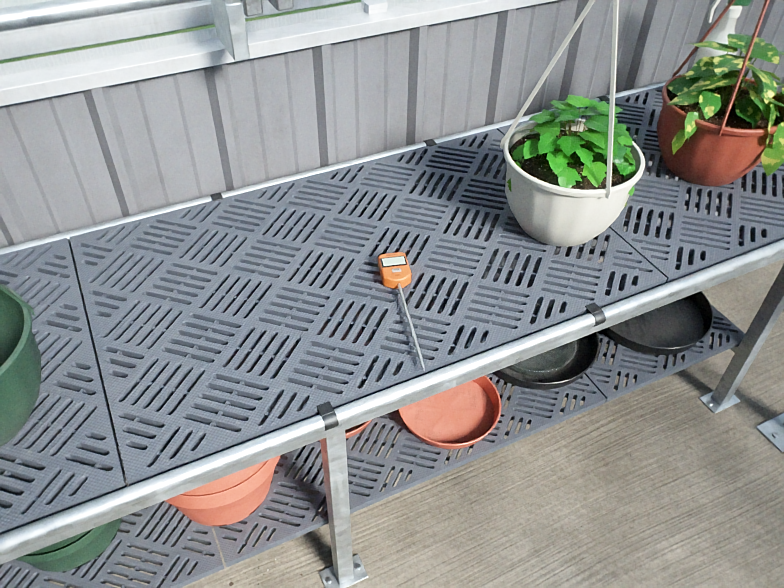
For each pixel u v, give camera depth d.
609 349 1.790
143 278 1.236
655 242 1.324
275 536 1.406
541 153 1.188
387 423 1.612
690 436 1.883
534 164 1.253
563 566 1.614
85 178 1.385
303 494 1.476
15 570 1.350
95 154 1.363
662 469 1.806
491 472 1.793
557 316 1.174
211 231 1.328
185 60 1.300
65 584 1.334
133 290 1.218
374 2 1.444
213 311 1.172
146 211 1.495
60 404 1.027
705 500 1.743
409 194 1.425
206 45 1.329
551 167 1.177
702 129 1.345
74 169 1.362
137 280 1.225
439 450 1.560
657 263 1.277
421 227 1.353
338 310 1.177
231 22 1.179
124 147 1.374
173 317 1.165
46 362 1.094
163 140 1.408
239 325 1.154
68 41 1.297
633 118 1.666
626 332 1.831
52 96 1.254
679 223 1.366
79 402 1.030
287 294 1.204
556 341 1.170
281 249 1.292
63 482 0.938
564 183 1.180
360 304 1.190
